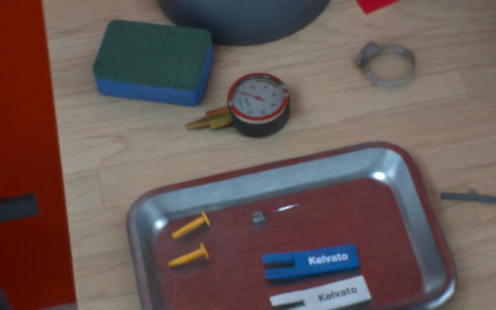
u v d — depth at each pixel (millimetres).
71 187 942
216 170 942
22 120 1422
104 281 890
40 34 1300
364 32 1017
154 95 976
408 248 887
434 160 934
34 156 1488
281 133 960
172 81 958
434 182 922
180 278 885
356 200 915
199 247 900
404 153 913
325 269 874
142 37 988
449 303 860
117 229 916
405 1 1034
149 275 871
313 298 860
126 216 923
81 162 956
